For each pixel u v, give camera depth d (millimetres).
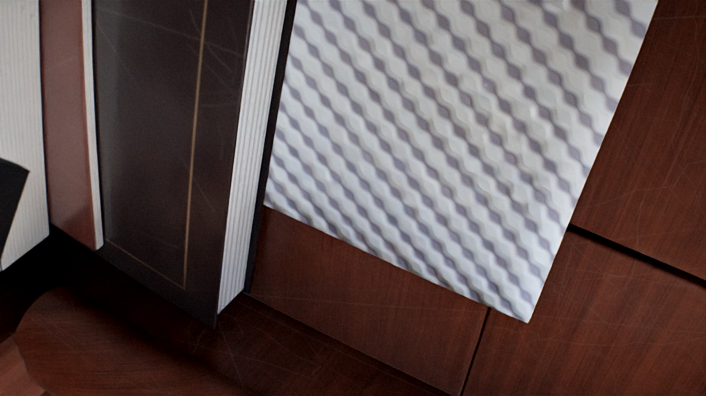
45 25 198
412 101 186
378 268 225
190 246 225
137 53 193
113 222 240
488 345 220
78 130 215
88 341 229
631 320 190
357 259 228
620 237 179
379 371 248
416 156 194
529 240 190
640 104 159
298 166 216
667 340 188
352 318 243
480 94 175
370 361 251
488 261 200
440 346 230
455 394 239
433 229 204
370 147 200
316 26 188
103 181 231
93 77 206
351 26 183
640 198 171
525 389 222
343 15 182
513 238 192
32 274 263
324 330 253
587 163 171
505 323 212
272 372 243
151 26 186
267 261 249
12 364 231
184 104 194
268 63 193
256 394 231
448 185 194
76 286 261
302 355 249
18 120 210
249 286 255
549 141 173
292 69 199
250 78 189
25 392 239
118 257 249
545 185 180
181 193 214
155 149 210
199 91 189
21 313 248
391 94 188
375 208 210
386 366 250
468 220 197
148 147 211
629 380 201
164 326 252
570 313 199
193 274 232
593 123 165
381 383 244
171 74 191
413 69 181
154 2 181
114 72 202
